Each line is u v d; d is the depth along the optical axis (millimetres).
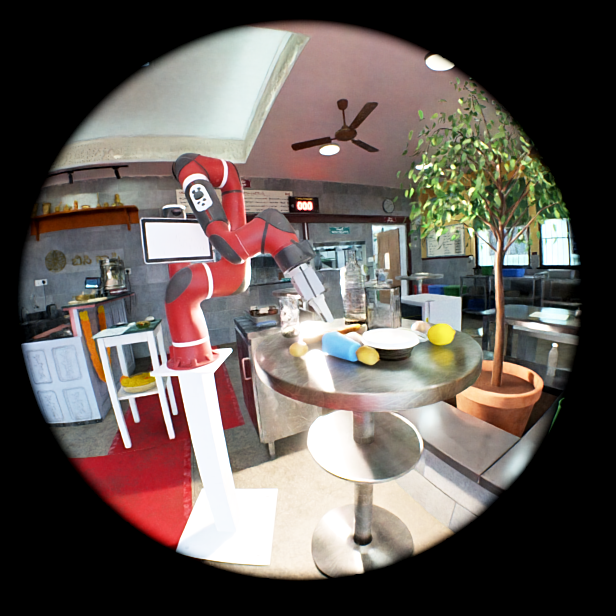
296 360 675
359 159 3936
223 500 1006
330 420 981
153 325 1789
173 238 874
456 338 730
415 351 663
